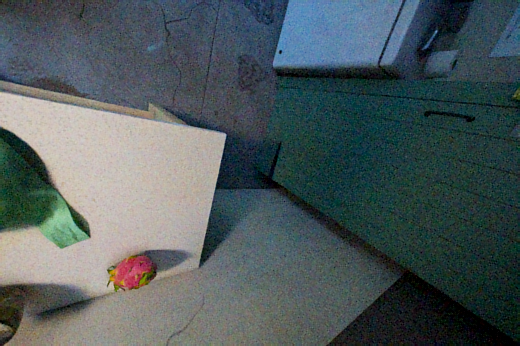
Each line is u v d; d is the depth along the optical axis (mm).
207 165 504
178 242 553
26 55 773
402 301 769
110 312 464
